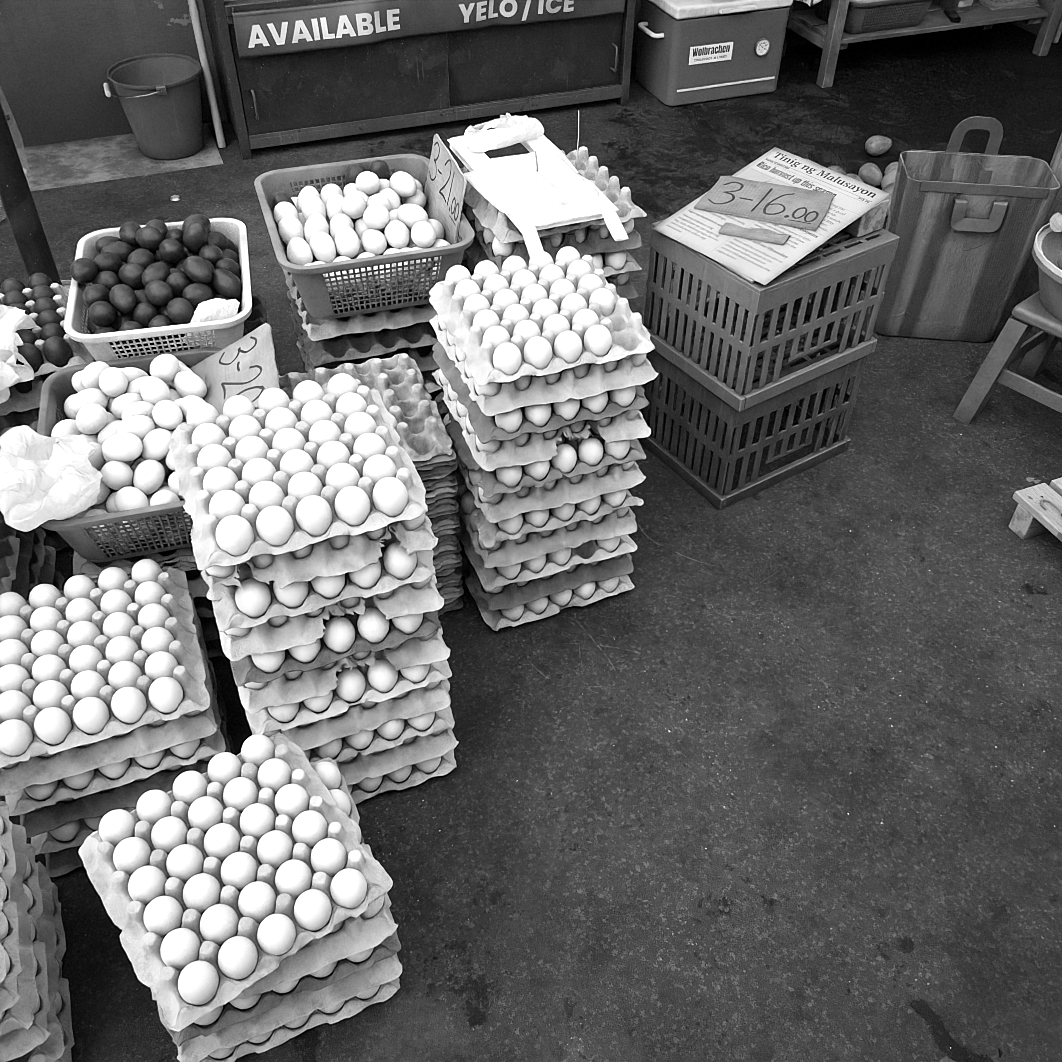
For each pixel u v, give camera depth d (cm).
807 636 190.0
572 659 185.4
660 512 214.3
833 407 218.6
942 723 176.1
